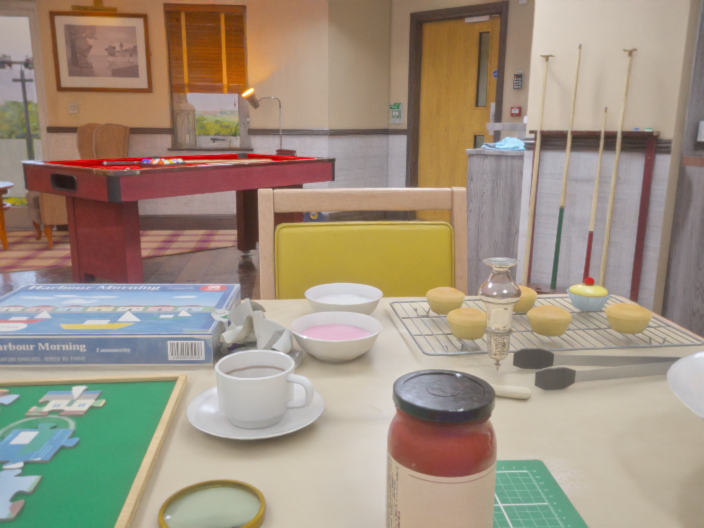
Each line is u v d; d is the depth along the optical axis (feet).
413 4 21.064
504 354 2.635
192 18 19.129
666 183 9.569
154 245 17.759
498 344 2.619
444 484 1.378
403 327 3.252
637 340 3.093
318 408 2.208
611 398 2.440
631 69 9.619
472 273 12.403
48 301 3.167
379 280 4.313
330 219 20.692
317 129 19.967
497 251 11.980
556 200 10.683
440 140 21.644
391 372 2.671
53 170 11.754
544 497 1.776
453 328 2.915
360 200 4.345
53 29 18.614
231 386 2.078
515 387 2.423
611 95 9.859
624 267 10.159
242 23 19.292
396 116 22.048
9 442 2.021
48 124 19.655
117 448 2.004
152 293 3.324
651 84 9.480
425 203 4.385
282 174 13.566
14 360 2.705
